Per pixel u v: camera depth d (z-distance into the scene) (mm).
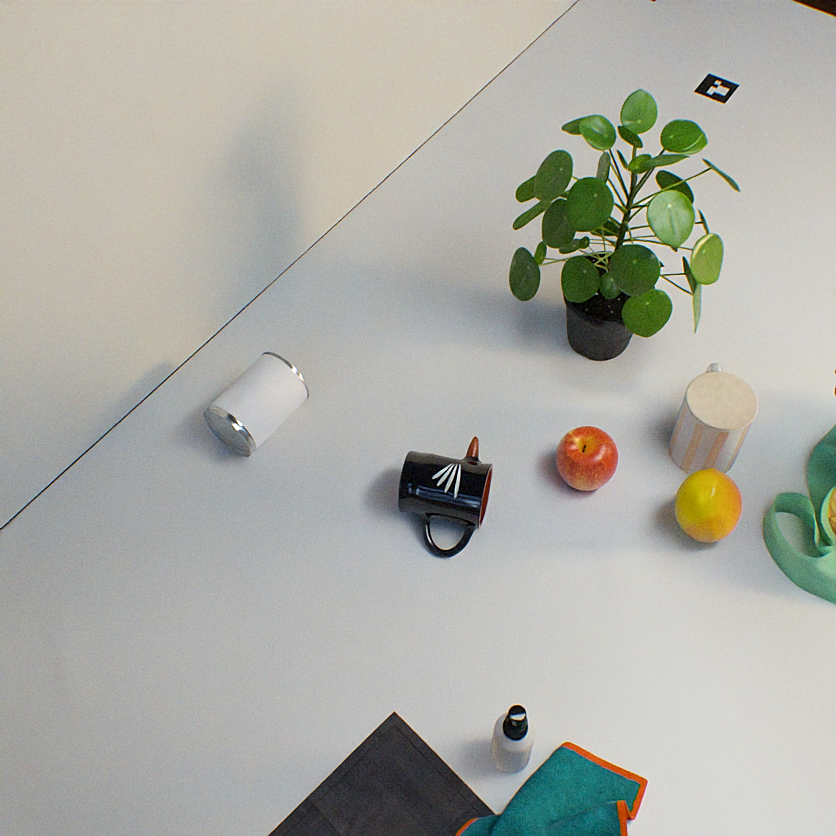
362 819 1049
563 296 1319
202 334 1384
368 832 1042
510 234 1508
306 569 1208
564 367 1370
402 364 1376
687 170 1579
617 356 1379
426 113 1581
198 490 1270
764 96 1672
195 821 1052
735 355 1378
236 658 1148
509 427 1317
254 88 1218
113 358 1254
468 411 1332
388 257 1486
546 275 1462
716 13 1796
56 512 1256
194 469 1288
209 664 1145
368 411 1334
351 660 1145
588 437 1220
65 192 1057
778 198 1542
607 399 1340
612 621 1167
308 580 1200
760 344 1388
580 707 1112
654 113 1148
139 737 1101
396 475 1279
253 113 1239
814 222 1513
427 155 1605
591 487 1227
